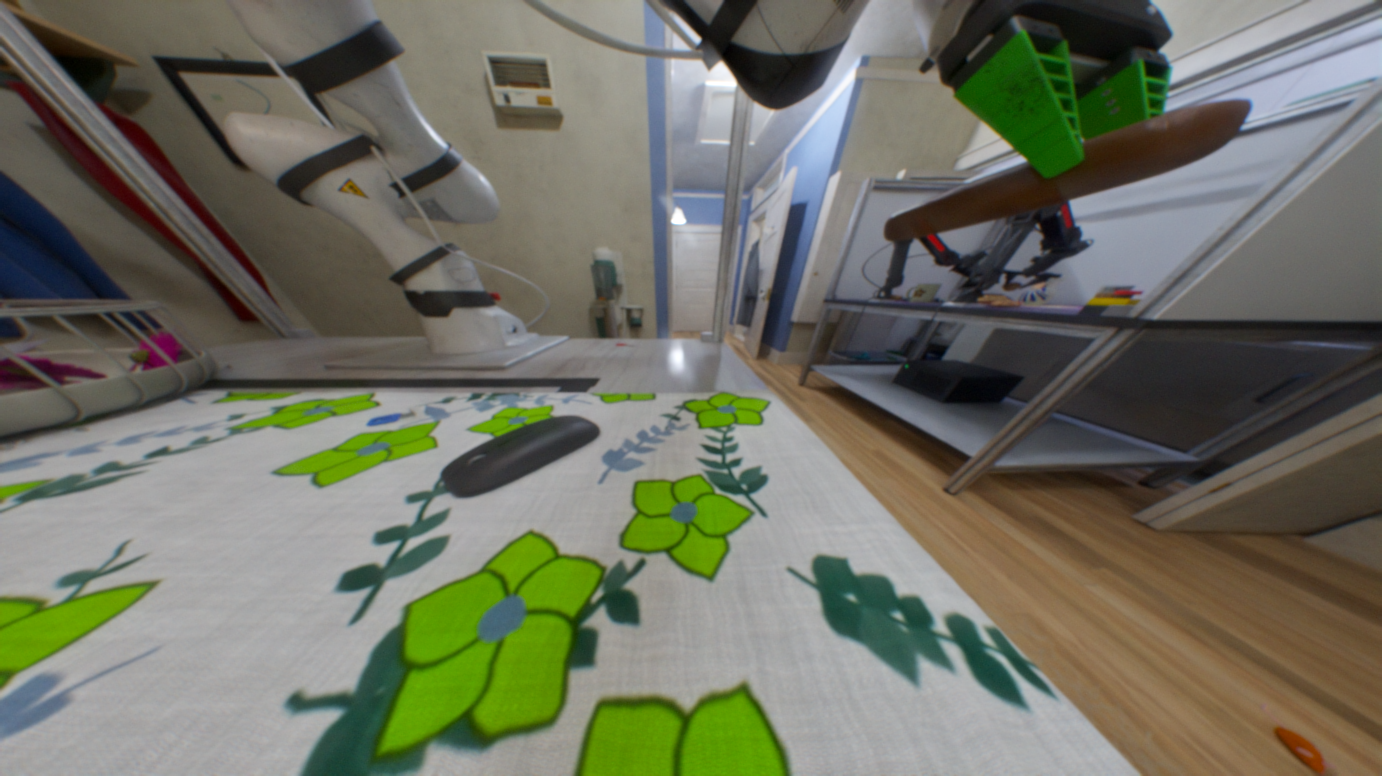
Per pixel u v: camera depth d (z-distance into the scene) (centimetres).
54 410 21.5
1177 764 43.6
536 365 43.4
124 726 7.5
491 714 7.8
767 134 232.4
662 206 102.9
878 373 191.1
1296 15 84.7
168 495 15.8
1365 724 48.0
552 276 116.2
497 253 109.9
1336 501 76.0
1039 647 57.9
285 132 28.6
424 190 36.1
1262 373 99.2
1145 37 15.4
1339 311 58.3
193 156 88.6
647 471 18.4
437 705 8.0
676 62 159.9
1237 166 91.0
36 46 37.5
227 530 13.6
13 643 9.2
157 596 10.7
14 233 62.6
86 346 76.1
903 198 146.1
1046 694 8.1
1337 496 73.5
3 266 62.0
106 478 17.1
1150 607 65.6
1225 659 56.3
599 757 7.1
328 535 13.4
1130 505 97.3
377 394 30.8
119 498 15.5
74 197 74.8
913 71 156.8
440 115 85.6
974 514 92.4
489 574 11.7
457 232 104.9
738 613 10.4
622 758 7.1
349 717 7.7
